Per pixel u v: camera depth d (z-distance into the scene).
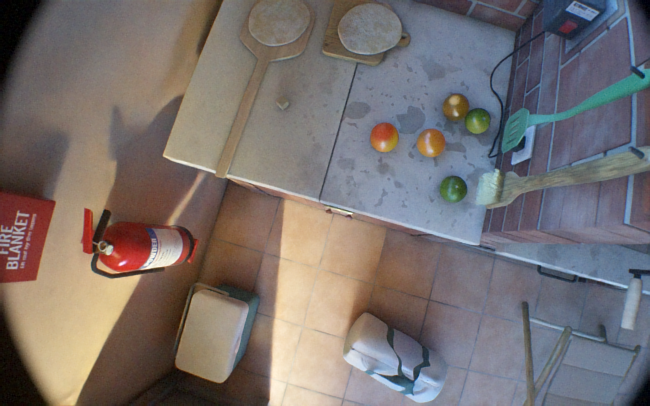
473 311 1.694
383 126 0.831
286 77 0.931
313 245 1.735
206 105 0.918
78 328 0.850
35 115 0.574
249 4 0.964
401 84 0.931
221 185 1.709
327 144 0.904
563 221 0.544
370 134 0.860
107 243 0.777
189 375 1.635
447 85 0.932
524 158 0.728
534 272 1.723
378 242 1.740
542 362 1.655
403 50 0.946
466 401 1.628
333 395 1.630
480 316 1.690
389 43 0.921
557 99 0.659
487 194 0.662
